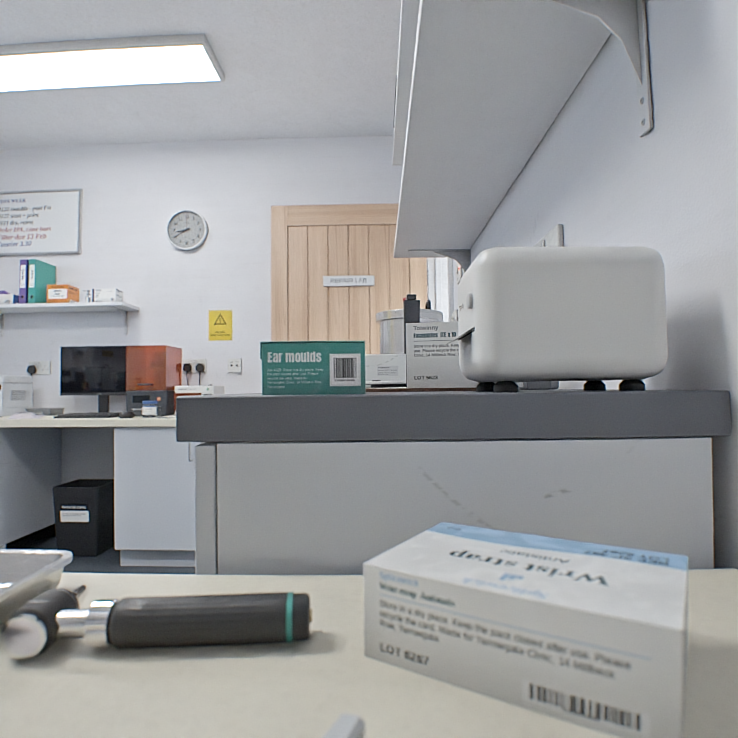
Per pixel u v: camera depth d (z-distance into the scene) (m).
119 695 0.234
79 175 3.172
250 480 0.415
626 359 0.427
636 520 0.409
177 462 2.516
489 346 0.431
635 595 0.224
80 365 2.976
